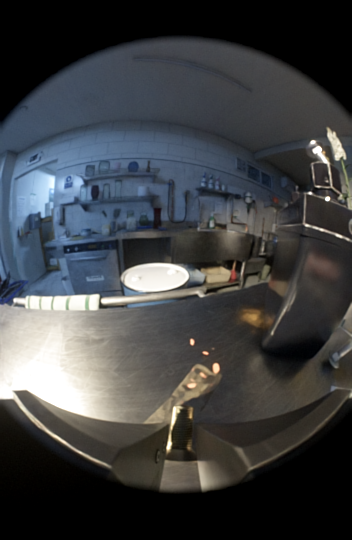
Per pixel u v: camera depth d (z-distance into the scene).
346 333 0.070
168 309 0.194
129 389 0.074
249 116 0.829
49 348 0.082
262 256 2.518
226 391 0.075
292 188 2.246
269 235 2.561
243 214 2.196
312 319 0.071
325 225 0.052
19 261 1.150
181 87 0.508
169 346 0.129
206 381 0.087
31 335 0.082
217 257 1.537
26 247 1.411
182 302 0.213
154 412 0.057
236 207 2.102
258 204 2.253
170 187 1.685
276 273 0.150
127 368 0.096
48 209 1.818
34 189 1.328
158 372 0.097
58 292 1.525
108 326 0.146
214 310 0.193
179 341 0.136
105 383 0.074
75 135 0.873
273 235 2.617
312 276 0.068
